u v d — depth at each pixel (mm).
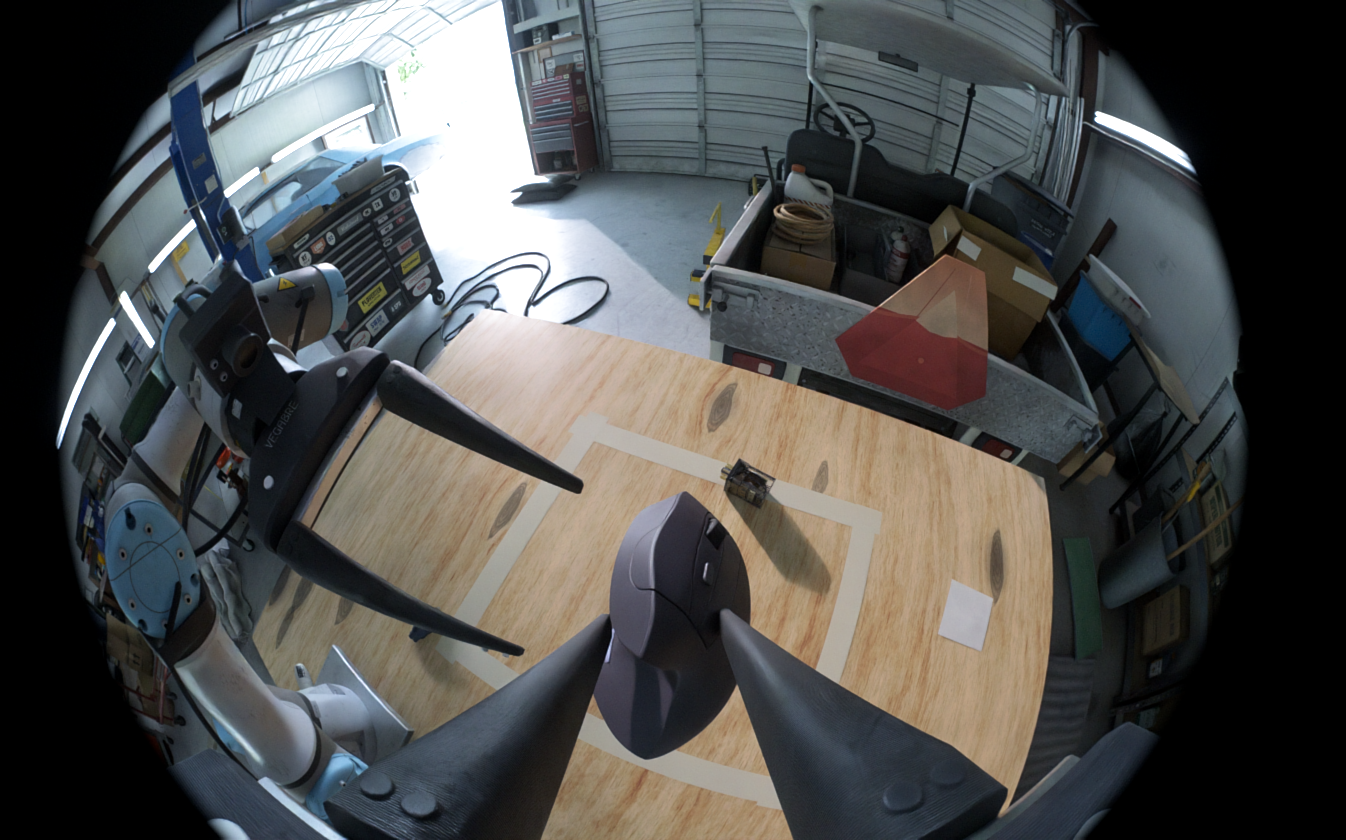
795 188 1055
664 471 486
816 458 480
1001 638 279
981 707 231
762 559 405
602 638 94
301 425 106
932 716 249
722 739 284
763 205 1002
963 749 204
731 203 2968
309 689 224
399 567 410
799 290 687
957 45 419
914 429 494
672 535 120
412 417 145
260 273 1672
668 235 2555
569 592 395
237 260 1391
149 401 434
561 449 516
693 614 102
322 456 114
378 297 1696
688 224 2673
